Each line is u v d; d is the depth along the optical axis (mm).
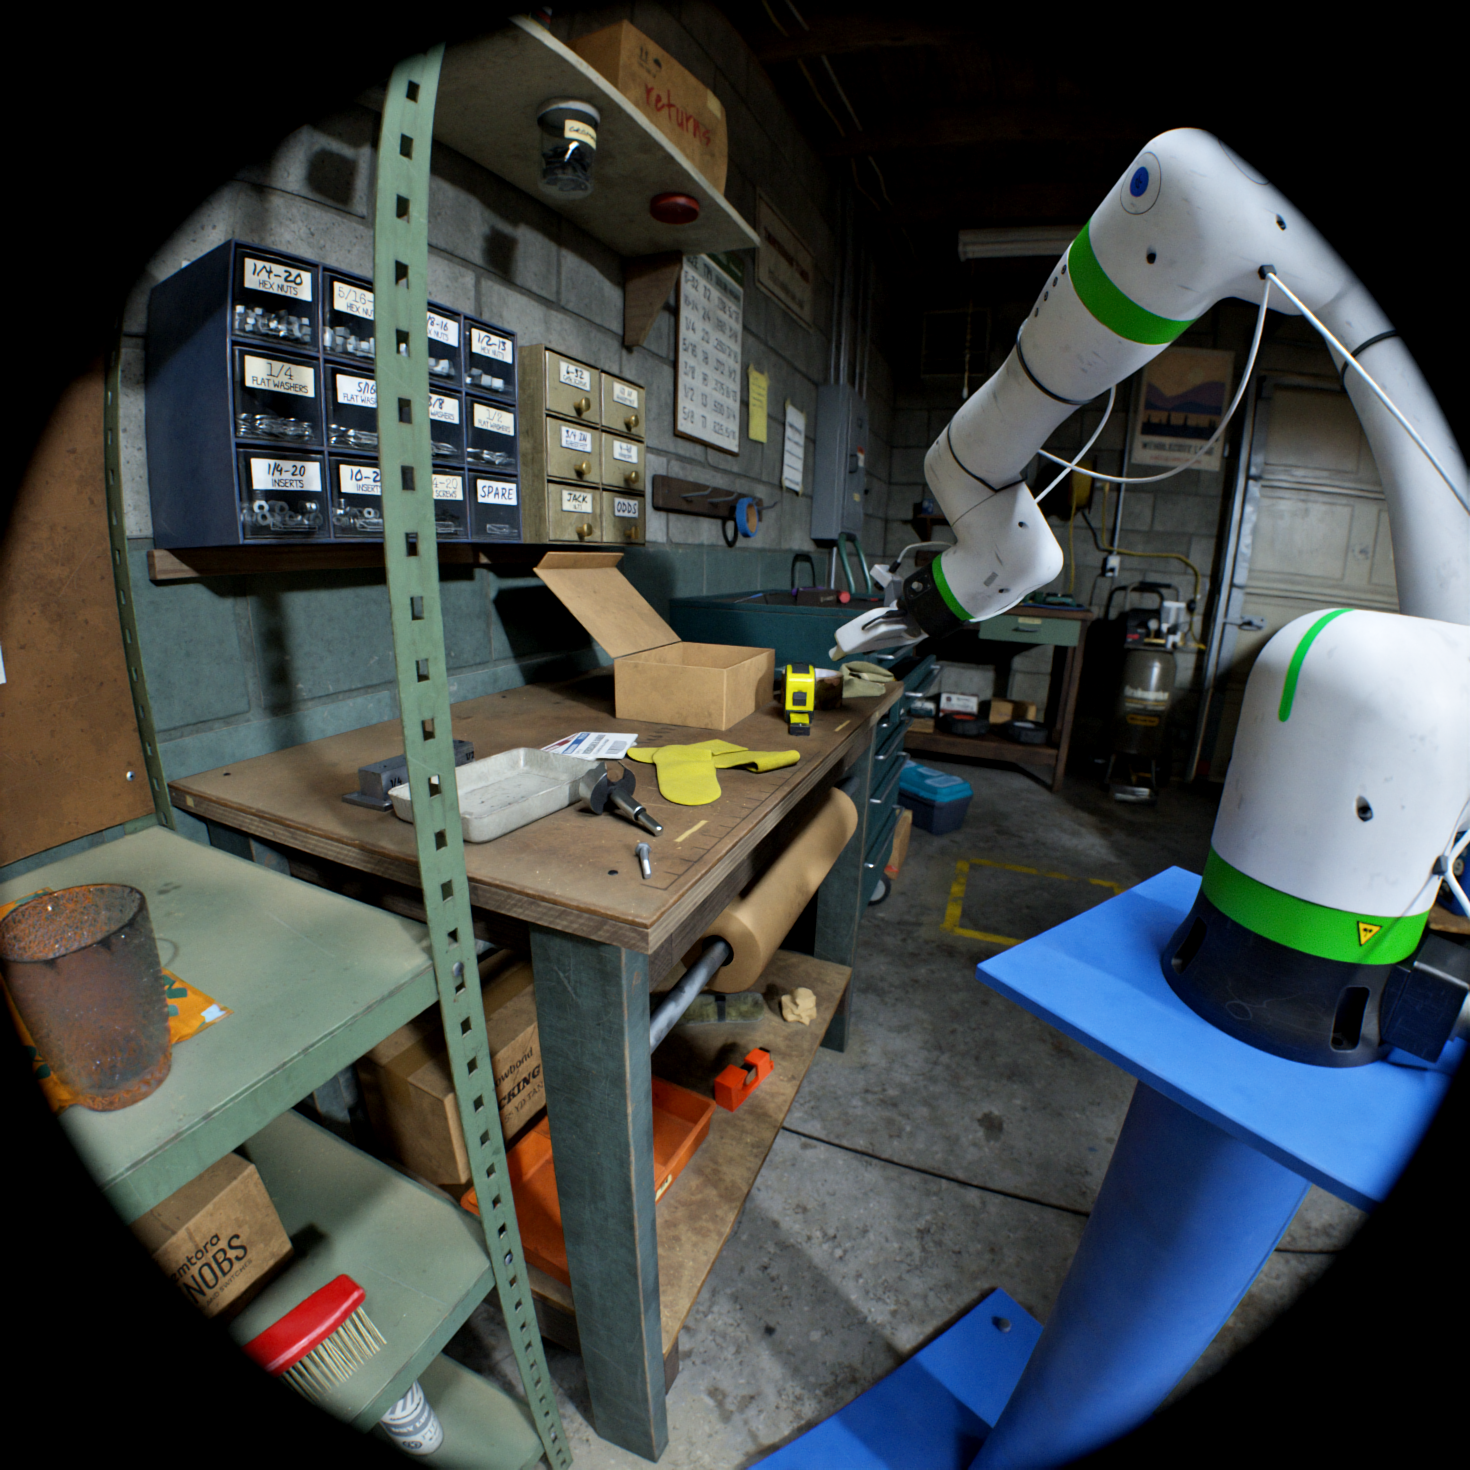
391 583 377
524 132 801
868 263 2807
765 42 1595
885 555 3936
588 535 987
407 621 392
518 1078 941
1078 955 462
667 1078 1129
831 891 1431
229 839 676
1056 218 2683
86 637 549
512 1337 580
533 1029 957
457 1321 506
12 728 492
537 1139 937
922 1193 1167
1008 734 3396
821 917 1457
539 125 769
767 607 1434
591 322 1210
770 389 2036
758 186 1746
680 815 616
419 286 355
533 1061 968
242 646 724
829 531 2563
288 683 781
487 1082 516
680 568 1669
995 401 689
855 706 1091
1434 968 312
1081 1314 493
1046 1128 1310
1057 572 813
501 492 836
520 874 496
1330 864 329
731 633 1482
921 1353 876
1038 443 717
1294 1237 999
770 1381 849
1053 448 3451
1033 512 800
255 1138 642
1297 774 339
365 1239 551
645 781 705
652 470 1483
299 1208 571
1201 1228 403
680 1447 754
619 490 1083
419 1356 463
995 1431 613
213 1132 309
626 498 1100
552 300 1098
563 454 938
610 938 453
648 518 1497
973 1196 1158
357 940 470
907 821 2470
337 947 460
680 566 1667
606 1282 625
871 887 1871
